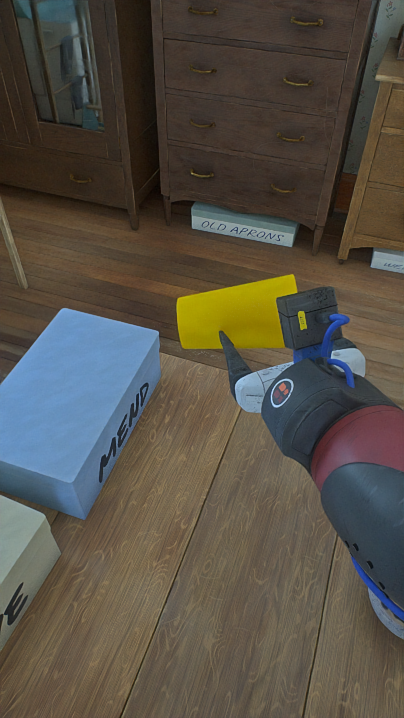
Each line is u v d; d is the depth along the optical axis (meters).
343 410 0.345
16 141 2.483
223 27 1.916
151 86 2.368
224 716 0.590
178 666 0.624
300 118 2.048
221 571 0.703
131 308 2.209
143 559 0.713
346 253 2.362
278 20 1.839
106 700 0.599
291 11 1.806
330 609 0.670
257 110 2.084
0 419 0.735
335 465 0.327
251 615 0.664
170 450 0.836
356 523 0.296
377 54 2.224
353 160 2.574
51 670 0.620
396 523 0.273
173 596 0.680
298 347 0.395
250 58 1.958
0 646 0.628
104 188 2.499
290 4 1.792
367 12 1.729
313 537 0.737
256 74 1.990
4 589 0.590
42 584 0.689
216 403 0.904
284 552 0.722
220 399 0.910
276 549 0.725
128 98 2.171
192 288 2.306
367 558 0.289
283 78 1.965
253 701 0.600
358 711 0.594
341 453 0.327
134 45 2.126
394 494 0.281
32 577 0.654
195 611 0.667
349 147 2.537
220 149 2.256
